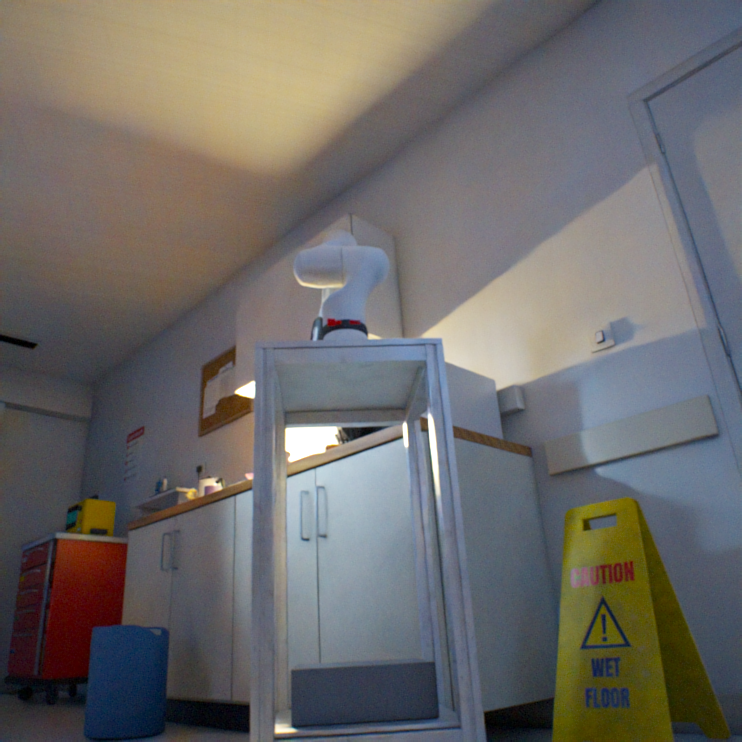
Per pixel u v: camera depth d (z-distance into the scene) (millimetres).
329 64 2674
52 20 2393
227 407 3796
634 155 2169
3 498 4915
